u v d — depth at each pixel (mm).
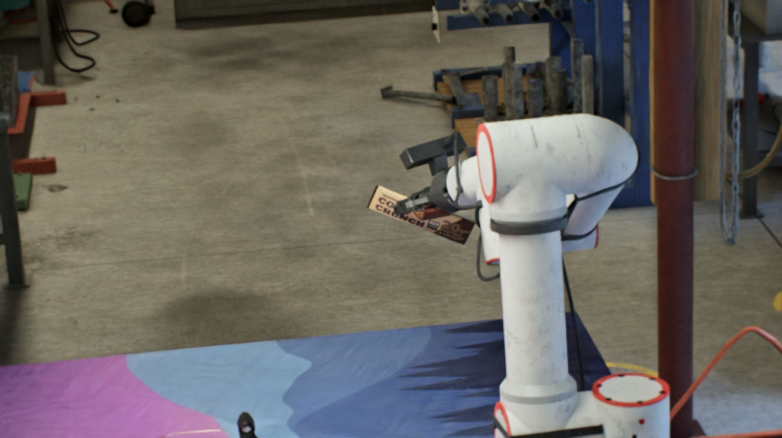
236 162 7573
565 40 8263
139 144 7839
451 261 6527
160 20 9594
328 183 7297
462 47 8876
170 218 7044
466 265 6488
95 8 9877
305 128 7915
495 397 3636
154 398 3709
